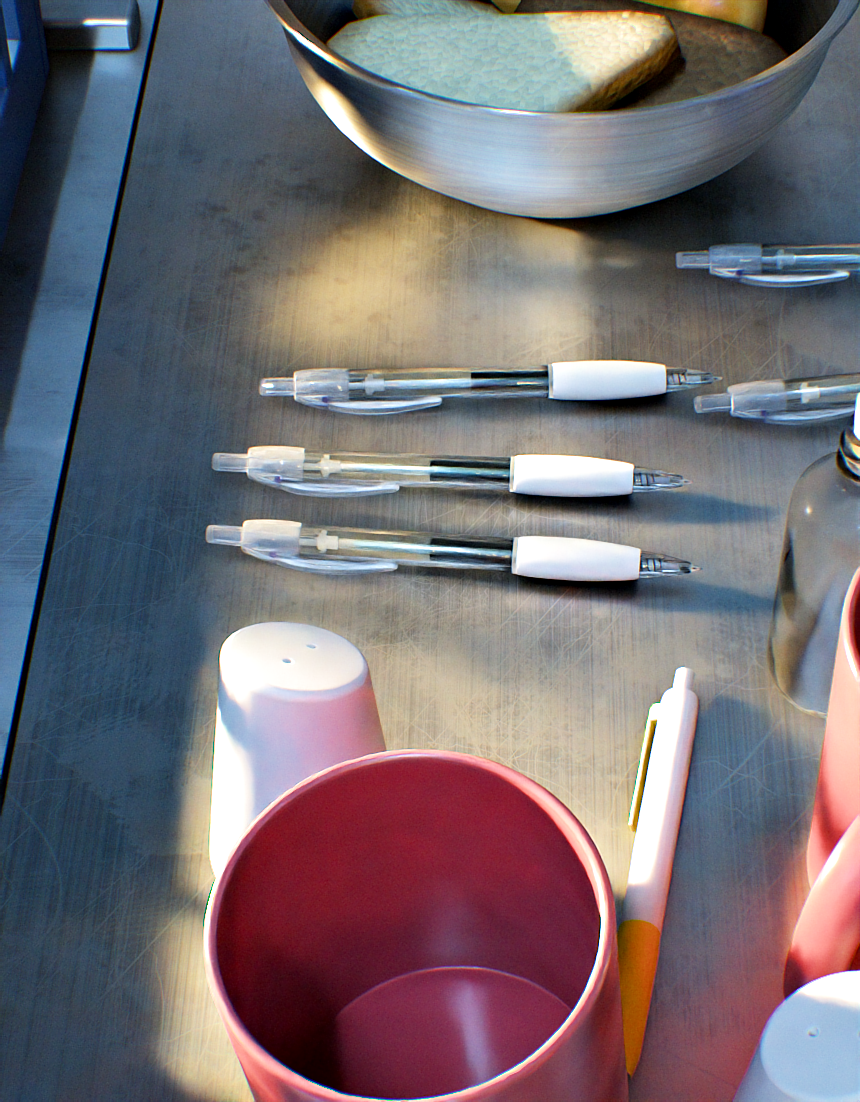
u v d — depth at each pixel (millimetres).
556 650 632
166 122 800
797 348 717
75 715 617
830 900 487
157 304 733
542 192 706
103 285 749
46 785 601
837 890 486
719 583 649
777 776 602
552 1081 440
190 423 695
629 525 665
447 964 548
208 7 850
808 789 599
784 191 772
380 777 478
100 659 631
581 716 616
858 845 487
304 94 811
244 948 478
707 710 617
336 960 527
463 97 729
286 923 498
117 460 685
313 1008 531
